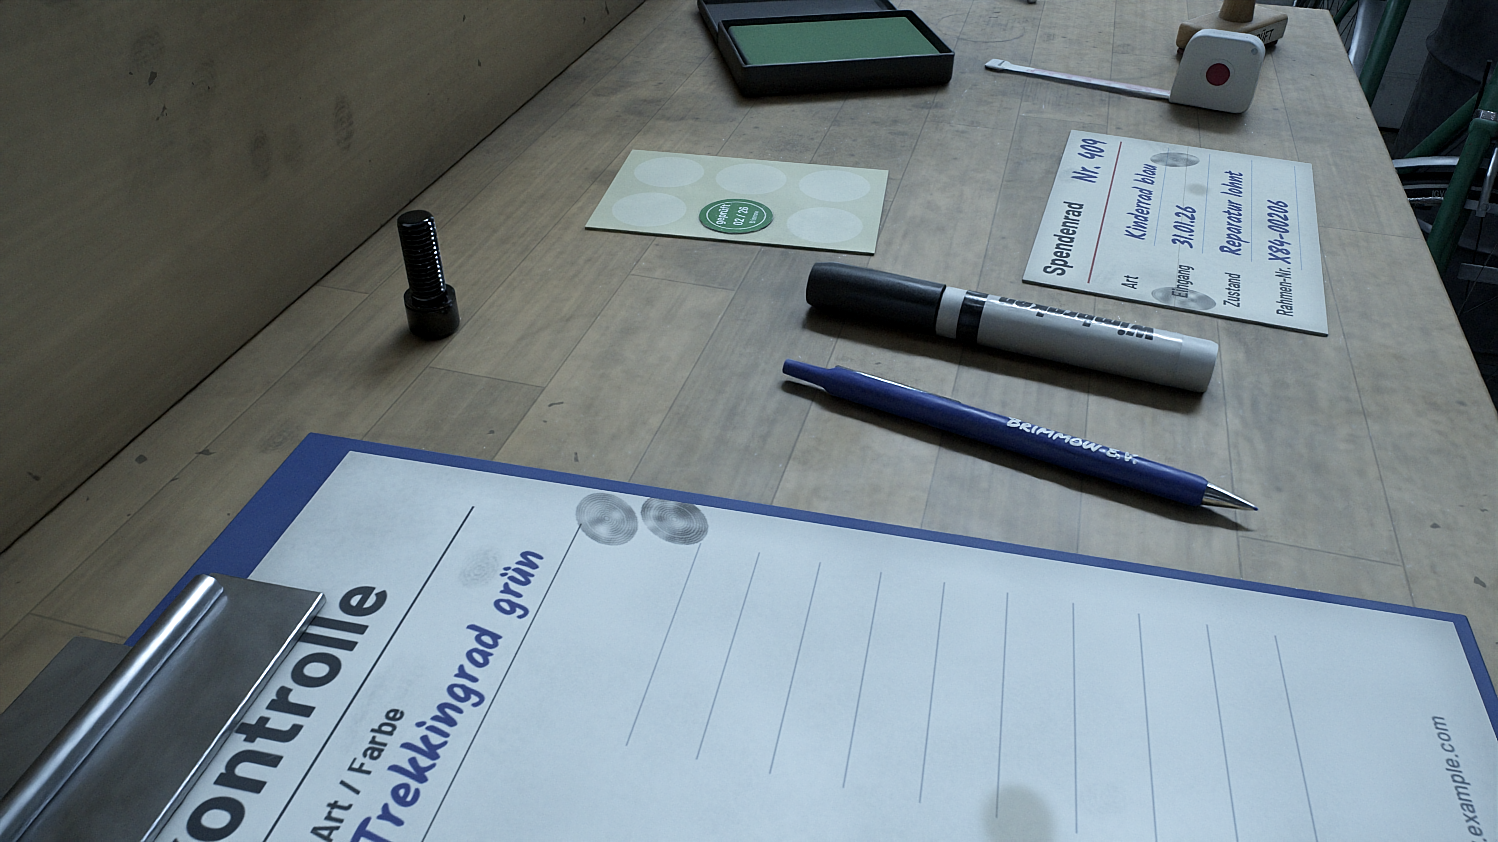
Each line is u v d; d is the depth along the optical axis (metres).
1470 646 0.273
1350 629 0.275
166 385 0.345
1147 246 0.437
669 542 0.297
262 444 0.336
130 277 0.323
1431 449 0.339
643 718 0.252
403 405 0.352
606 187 0.476
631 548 0.295
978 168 0.495
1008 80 0.580
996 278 0.418
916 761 0.243
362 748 0.245
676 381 0.364
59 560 0.296
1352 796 0.238
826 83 0.560
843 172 0.488
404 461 0.323
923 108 0.549
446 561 0.291
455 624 0.274
